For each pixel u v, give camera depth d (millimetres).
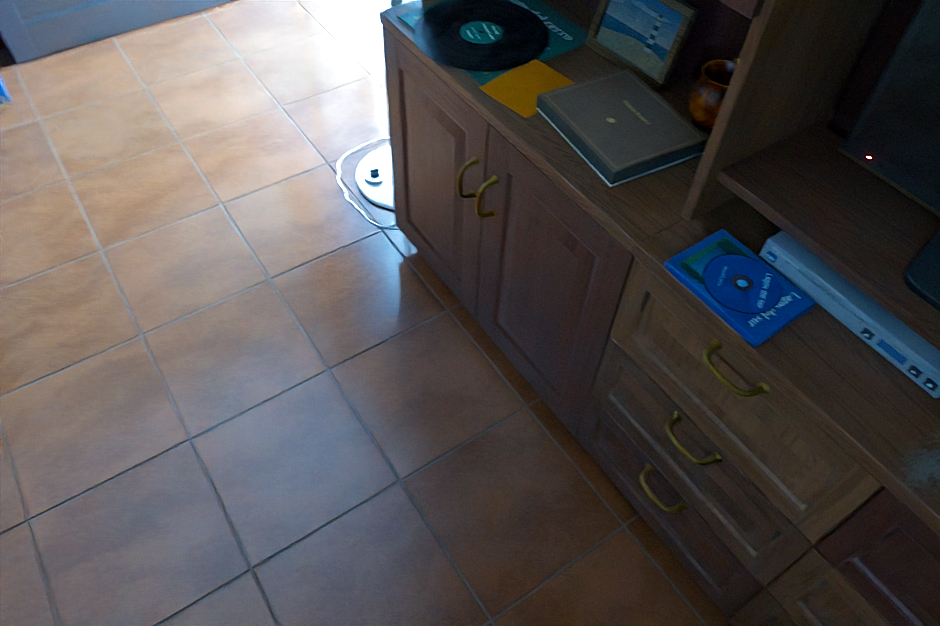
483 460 1721
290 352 1903
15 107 2535
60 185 2286
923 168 959
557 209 1307
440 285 2070
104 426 1746
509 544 1593
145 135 2459
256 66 2744
